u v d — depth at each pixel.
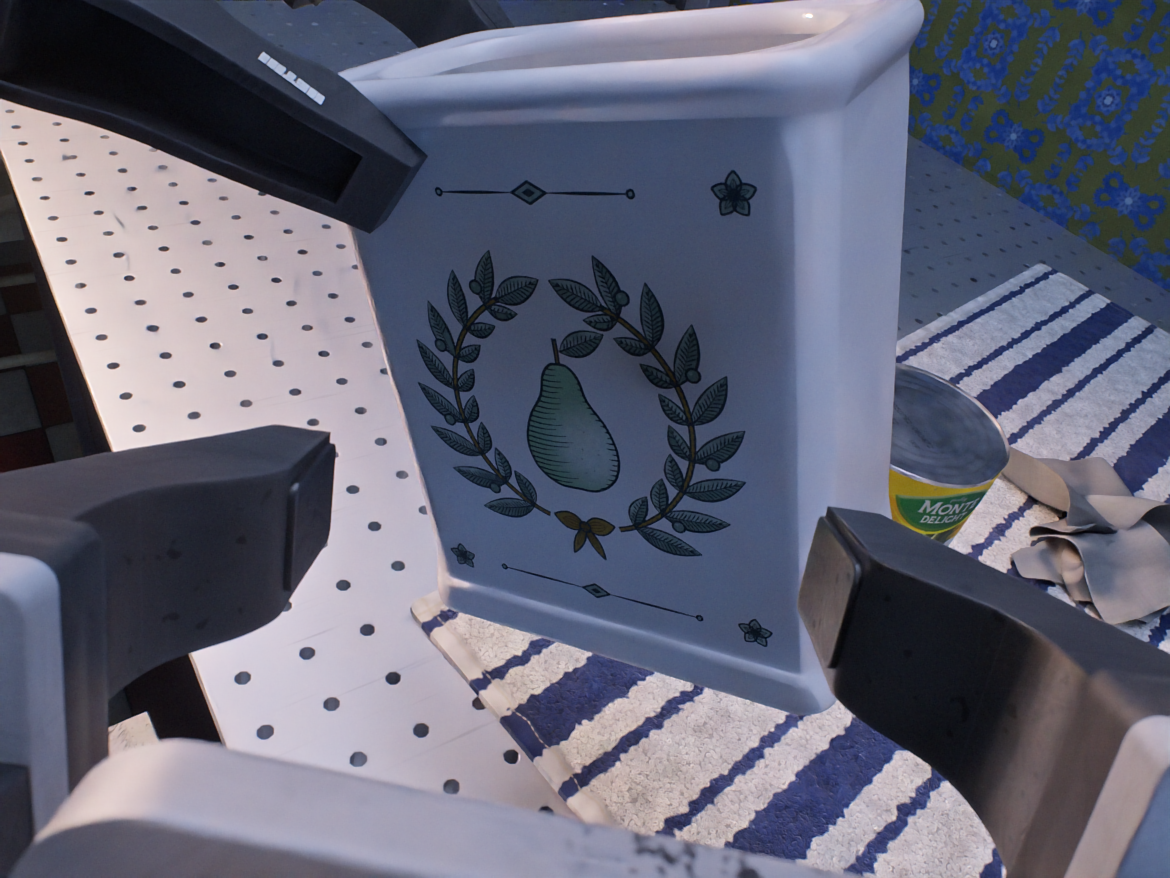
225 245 0.537
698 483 0.184
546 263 0.174
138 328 0.466
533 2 1.002
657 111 0.145
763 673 0.202
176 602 0.102
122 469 0.099
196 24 0.147
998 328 0.636
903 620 0.108
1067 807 0.065
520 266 0.178
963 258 0.720
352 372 0.472
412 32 0.251
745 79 0.134
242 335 0.478
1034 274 0.714
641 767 0.332
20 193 0.536
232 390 0.445
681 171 0.150
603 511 0.203
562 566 0.221
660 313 0.167
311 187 0.171
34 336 1.621
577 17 0.992
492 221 0.175
